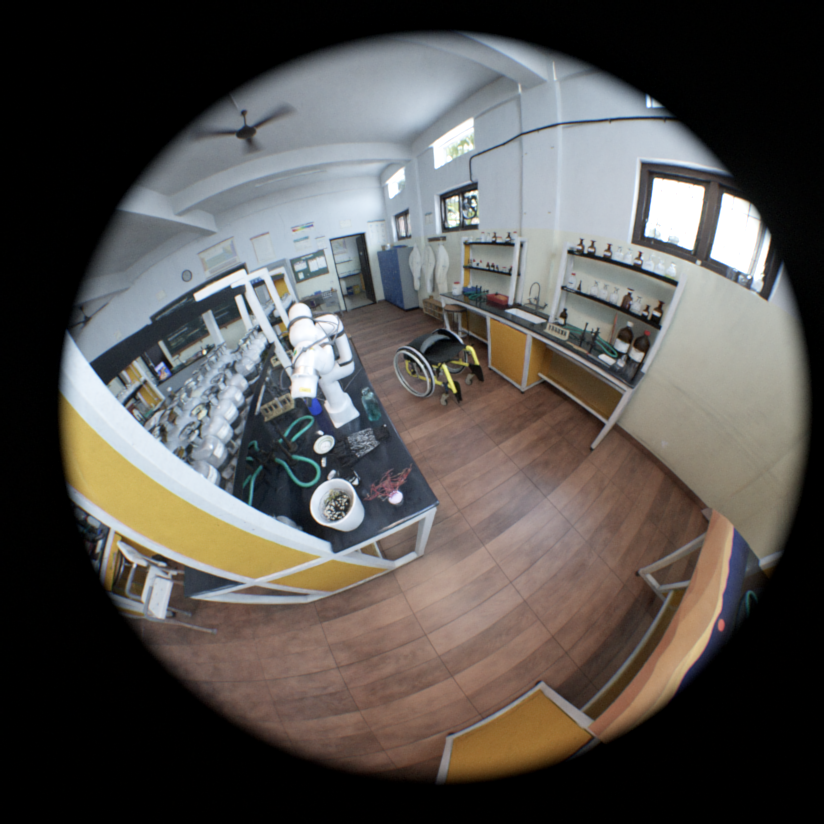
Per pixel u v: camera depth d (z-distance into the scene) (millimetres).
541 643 657
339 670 572
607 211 917
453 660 654
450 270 3131
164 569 439
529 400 2142
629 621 580
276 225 2990
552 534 1150
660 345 1026
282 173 1570
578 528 1141
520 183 1356
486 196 1777
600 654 497
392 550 1174
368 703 433
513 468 1572
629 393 1050
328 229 3694
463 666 623
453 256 2890
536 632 714
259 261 3279
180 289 2369
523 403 2114
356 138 1555
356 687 504
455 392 1913
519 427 1880
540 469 1536
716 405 739
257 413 1028
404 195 3078
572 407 2016
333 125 1106
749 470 483
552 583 915
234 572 349
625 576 805
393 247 3896
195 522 212
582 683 396
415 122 1371
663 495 1123
